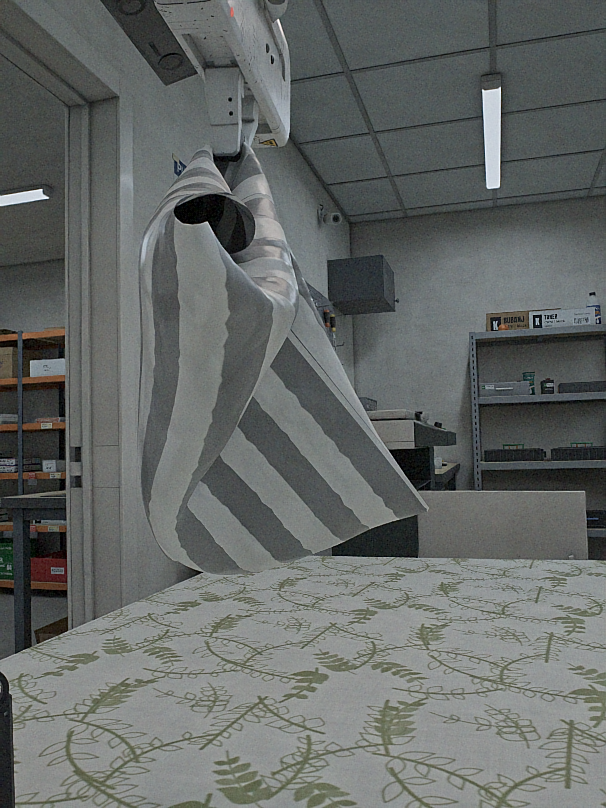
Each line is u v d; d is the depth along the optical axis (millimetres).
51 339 5219
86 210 1808
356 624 982
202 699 703
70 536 1788
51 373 4950
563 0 2391
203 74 406
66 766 556
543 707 653
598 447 4042
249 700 697
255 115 442
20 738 612
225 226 350
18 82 2829
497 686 715
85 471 1771
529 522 1709
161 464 357
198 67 397
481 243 4579
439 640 890
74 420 1802
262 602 1138
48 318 5505
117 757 571
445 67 2827
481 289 4565
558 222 4447
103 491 1768
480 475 4130
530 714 637
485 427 4516
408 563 1467
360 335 4781
